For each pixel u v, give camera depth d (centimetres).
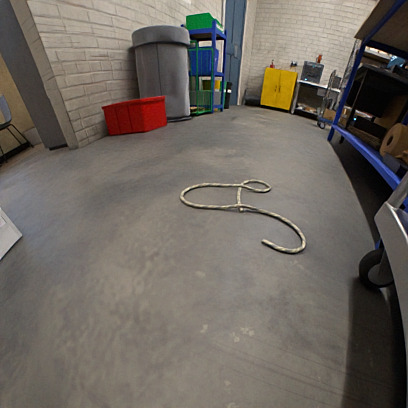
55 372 22.9
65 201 47.3
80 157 74.7
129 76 81.2
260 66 213.9
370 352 25.3
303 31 131.7
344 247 37.5
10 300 28.7
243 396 22.7
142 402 22.0
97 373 23.4
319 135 130.2
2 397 19.6
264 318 28.1
